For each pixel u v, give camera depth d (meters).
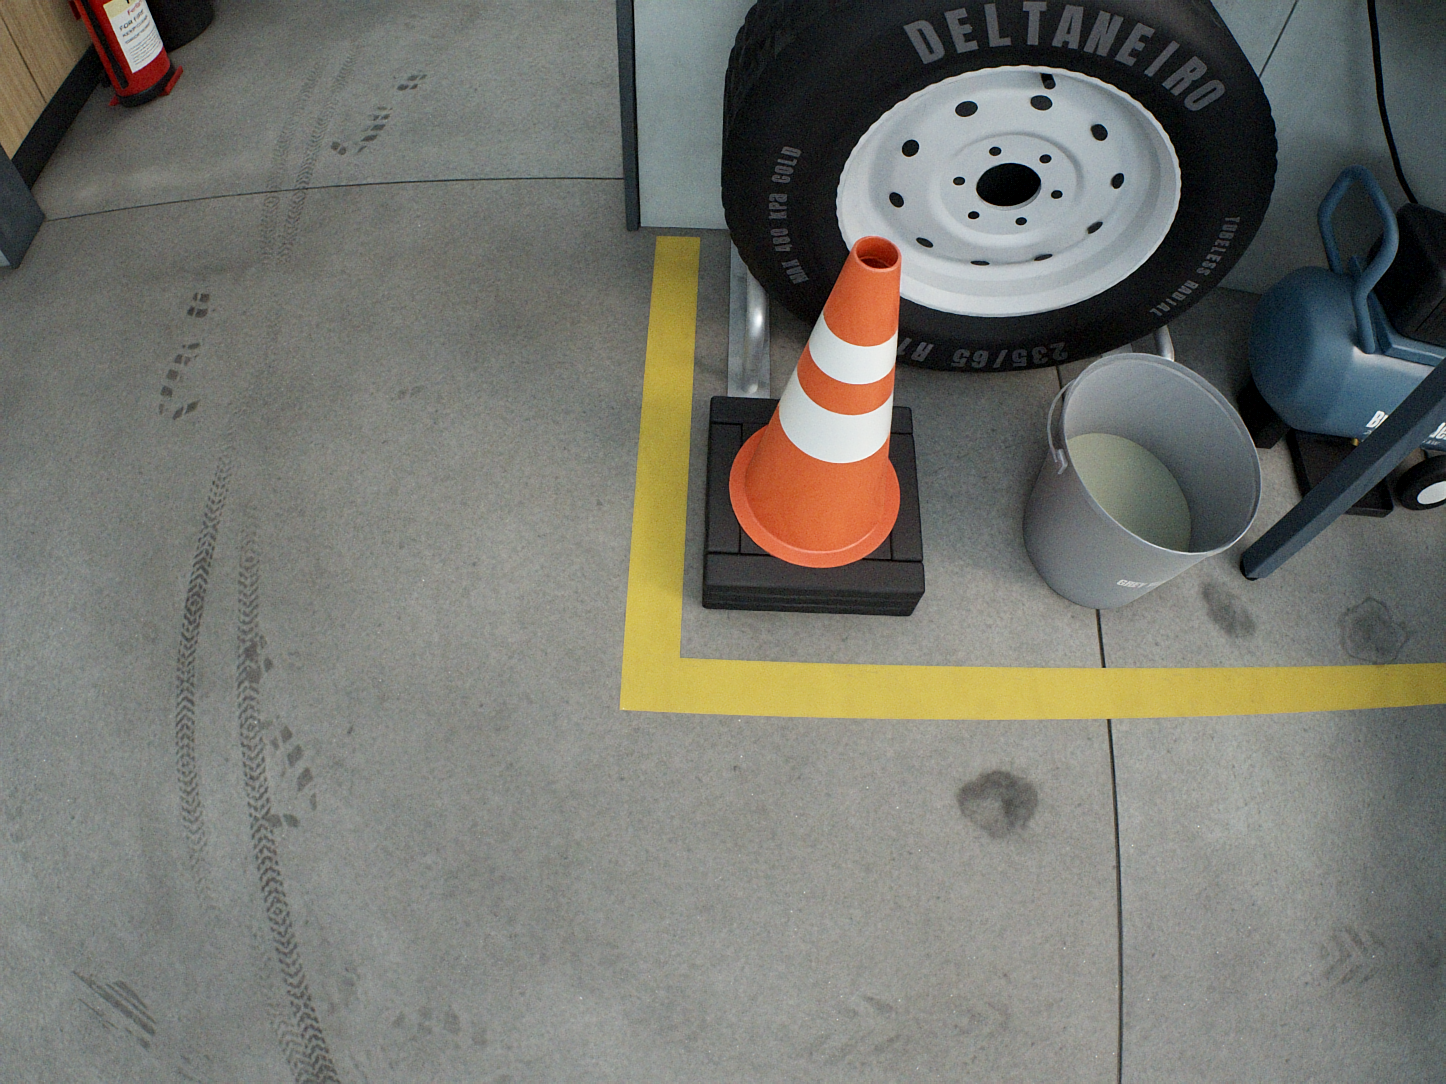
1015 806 1.088
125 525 1.223
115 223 1.497
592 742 1.117
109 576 1.187
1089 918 1.027
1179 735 1.128
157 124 1.627
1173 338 1.414
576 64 1.666
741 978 1.000
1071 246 1.142
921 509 1.261
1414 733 1.122
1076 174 1.018
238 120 1.615
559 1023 0.971
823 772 1.107
